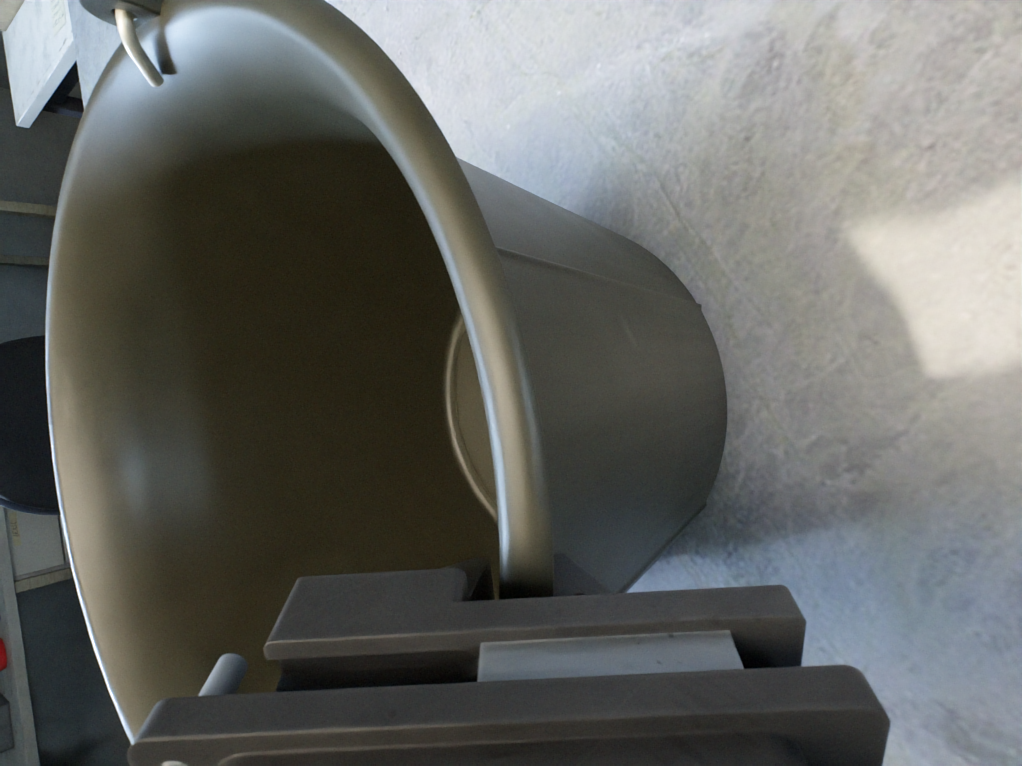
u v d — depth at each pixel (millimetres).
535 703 90
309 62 176
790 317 323
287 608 112
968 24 268
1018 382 268
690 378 293
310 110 239
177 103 249
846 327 307
